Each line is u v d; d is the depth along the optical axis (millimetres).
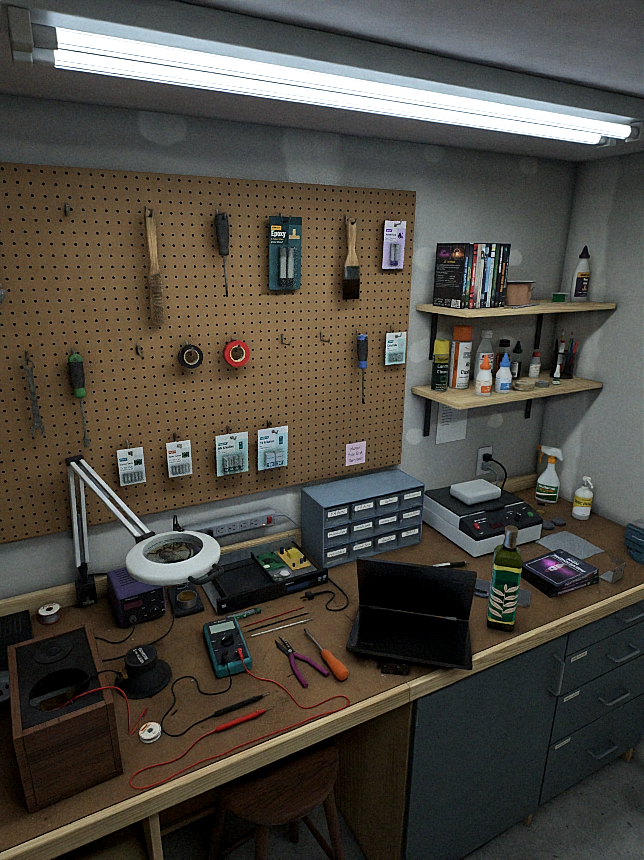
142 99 1188
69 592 1500
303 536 1792
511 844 1781
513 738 1595
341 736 1777
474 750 1517
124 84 1082
